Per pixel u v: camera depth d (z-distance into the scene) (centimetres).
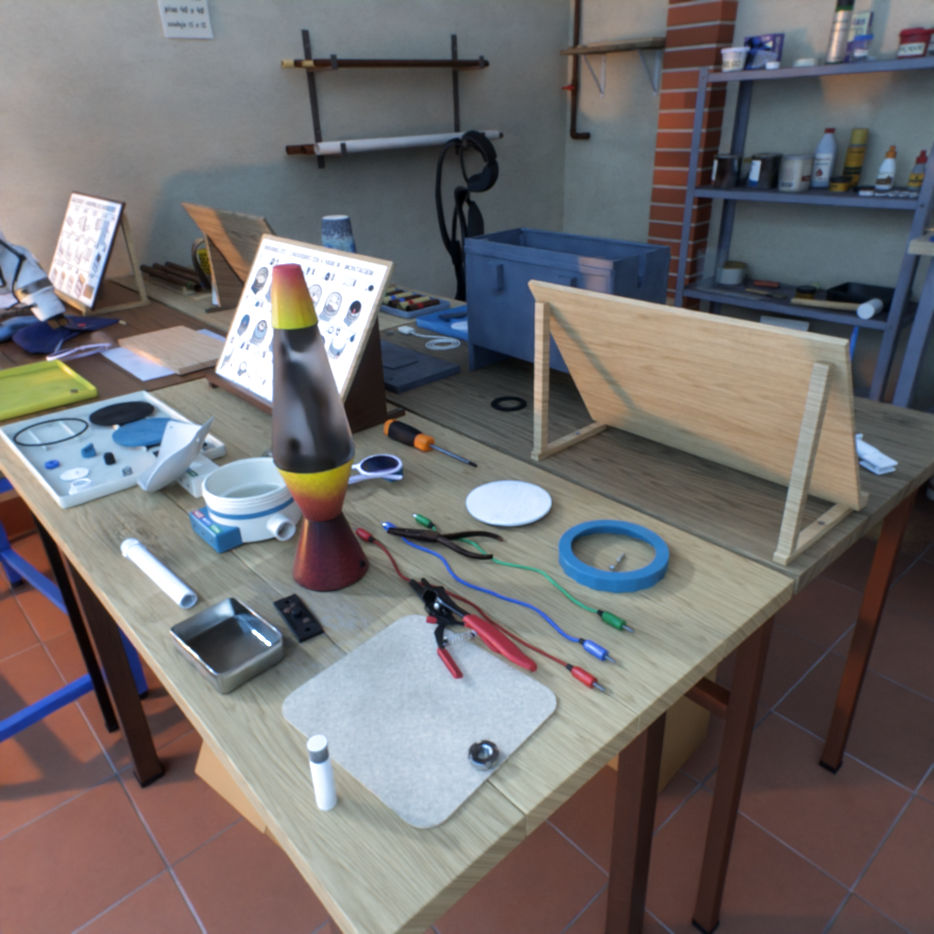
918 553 225.1
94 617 137.6
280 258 140.7
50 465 115.4
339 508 83.4
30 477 114.2
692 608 79.7
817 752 159.8
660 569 83.3
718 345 85.8
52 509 104.7
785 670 182.0
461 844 55.6
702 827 144.5
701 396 96.7
